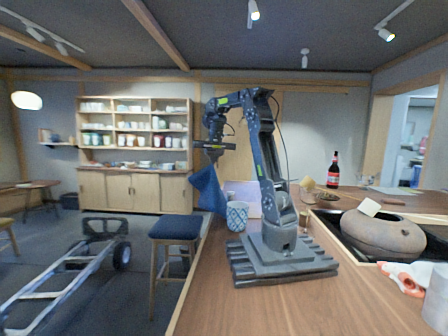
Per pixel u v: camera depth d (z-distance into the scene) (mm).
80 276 1373
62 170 3372
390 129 2960
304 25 1759
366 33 1853
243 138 3064
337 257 588
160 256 2069
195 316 380
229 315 385
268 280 466
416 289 455
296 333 354
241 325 365
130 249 1949
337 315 393
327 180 1426
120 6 1574
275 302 419
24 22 1755
